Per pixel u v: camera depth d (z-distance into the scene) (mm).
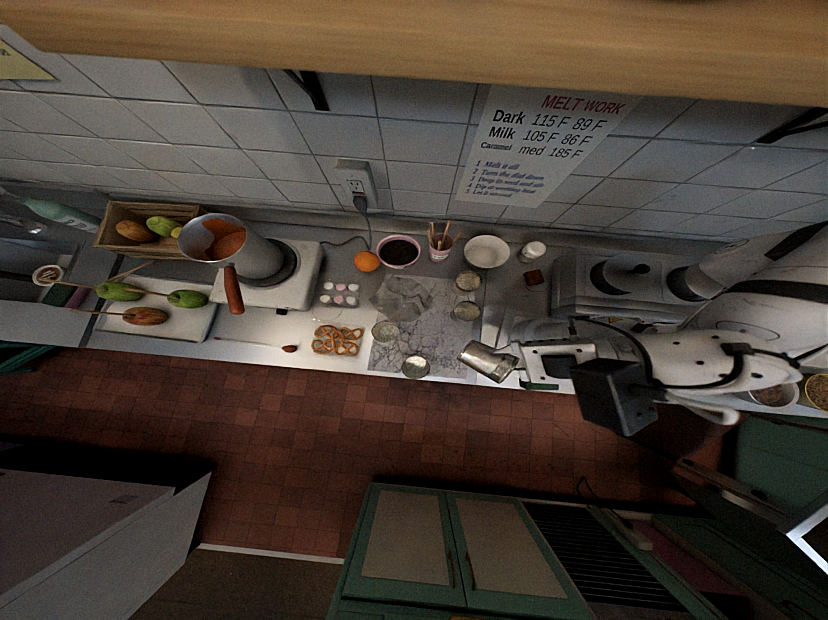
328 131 358
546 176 406
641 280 463
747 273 257
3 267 673
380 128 345
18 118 388
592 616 693
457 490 1275
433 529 942
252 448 1354
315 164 432
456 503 1106
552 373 255
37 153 473
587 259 516
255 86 300
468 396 1409
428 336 585
